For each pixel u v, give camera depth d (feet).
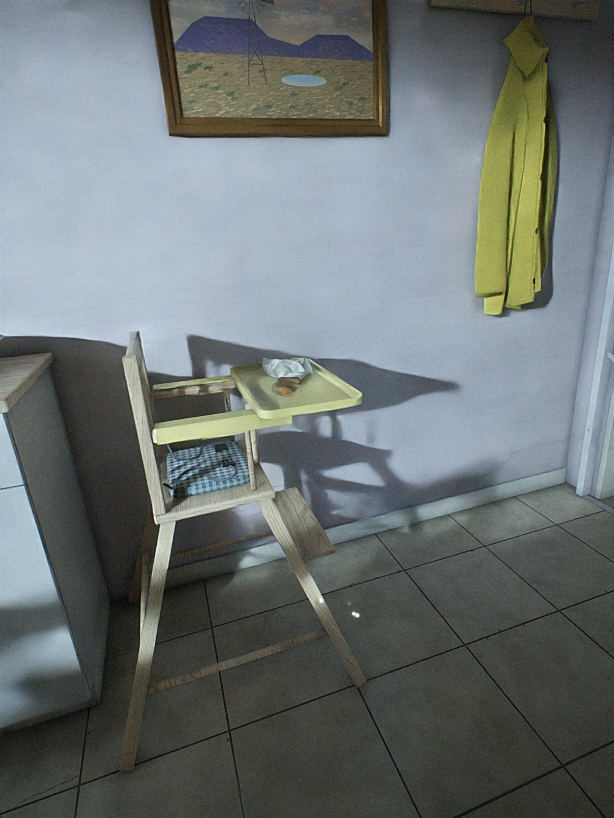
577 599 4.550
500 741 3.335
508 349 5.644
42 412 3.605
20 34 3.360
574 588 4.690
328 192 4.396
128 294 4.107
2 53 3.360
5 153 3.537
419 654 4.072
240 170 4.095
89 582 4.169
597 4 4.623
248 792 3.130
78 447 4.366
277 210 4.297
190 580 5.138
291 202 4.316
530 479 6.387
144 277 4.107
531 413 6.083
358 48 4.069
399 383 5.291
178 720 3.643
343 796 3.070
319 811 2.998
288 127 4.055
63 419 4.248
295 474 5.213
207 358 4.503
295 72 3.968
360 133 4.267
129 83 3.653
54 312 3.965
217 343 4.490
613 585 4.694
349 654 3.744
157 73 3.691
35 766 3.383
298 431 5.061
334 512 5.545
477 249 4.745
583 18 4.641
